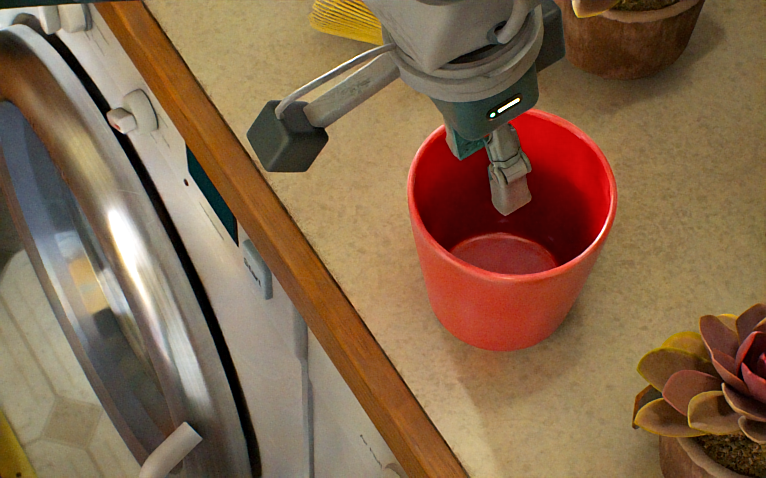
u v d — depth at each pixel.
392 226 1.045
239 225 1.173
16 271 2.095
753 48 1.125
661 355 0.894
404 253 1.035
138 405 1.678
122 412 1.688
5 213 2.139
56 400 2.003
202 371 1.375
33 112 1.411
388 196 1.057
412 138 1.081
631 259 1.036
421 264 0.970
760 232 1.048
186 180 1.247
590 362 0.998
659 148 1.080
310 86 0.798
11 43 1.467
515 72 0.803
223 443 1.413
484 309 0.947
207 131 1.080
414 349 1.000
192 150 1.109
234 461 1.430
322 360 1.133
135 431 1.669
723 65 1.117
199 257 1.329
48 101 1.399
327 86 1.101
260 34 1.123
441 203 0.998
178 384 1.382
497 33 0.775
